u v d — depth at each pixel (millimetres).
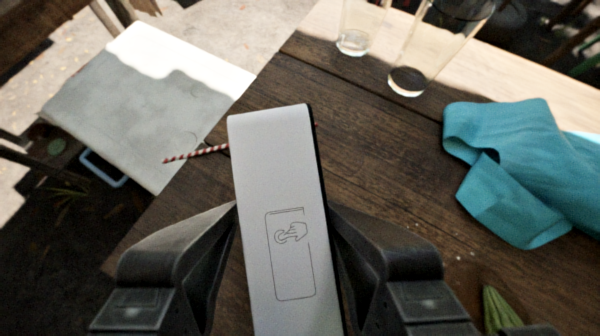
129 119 552
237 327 220
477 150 275
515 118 259
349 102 312
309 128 123
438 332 57
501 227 234
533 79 321
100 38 1653
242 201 120
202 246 86
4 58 726
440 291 66
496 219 233
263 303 115
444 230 249
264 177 121
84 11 1774
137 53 632
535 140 232
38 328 991
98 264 1088
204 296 95
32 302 1030
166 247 74
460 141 282
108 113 560
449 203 260
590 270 230
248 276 117
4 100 1469
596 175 215
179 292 70
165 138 531
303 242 118
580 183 212
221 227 107
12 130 1380
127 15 886
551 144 227
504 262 236
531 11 1673
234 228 130
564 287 225
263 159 122
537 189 228
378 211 258
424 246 72
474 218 253
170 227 91
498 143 252
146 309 61
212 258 110
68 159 1073
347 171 276
